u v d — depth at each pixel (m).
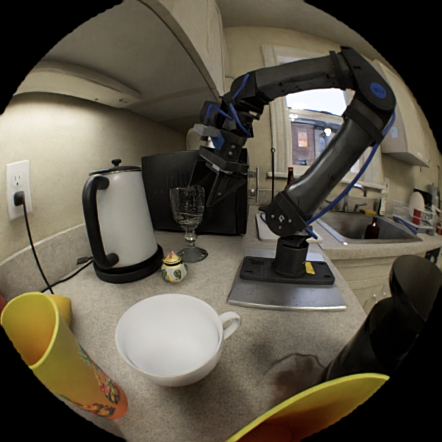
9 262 0.112
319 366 0.105
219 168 0.313
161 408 0.073
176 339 0.162
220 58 0.435
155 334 0.158
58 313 0.054
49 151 0.213
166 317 0.172
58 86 0.131
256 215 0.725
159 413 0.066
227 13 0.450
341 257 0.384
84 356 0.058
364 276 0.401
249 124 0.286
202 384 0.109
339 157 0.166
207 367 0.091
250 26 0.594
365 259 0.381
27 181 0.167
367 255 0.357
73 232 0.298
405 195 0.661
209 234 0.539
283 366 0.120
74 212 0.316
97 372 0.061
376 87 0.073
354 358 0.053
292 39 0.568
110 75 0.216
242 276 0.282
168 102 0.446
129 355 0.104
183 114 0.579
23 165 0.148
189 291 0.268
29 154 0.159
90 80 0.180
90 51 0.105
